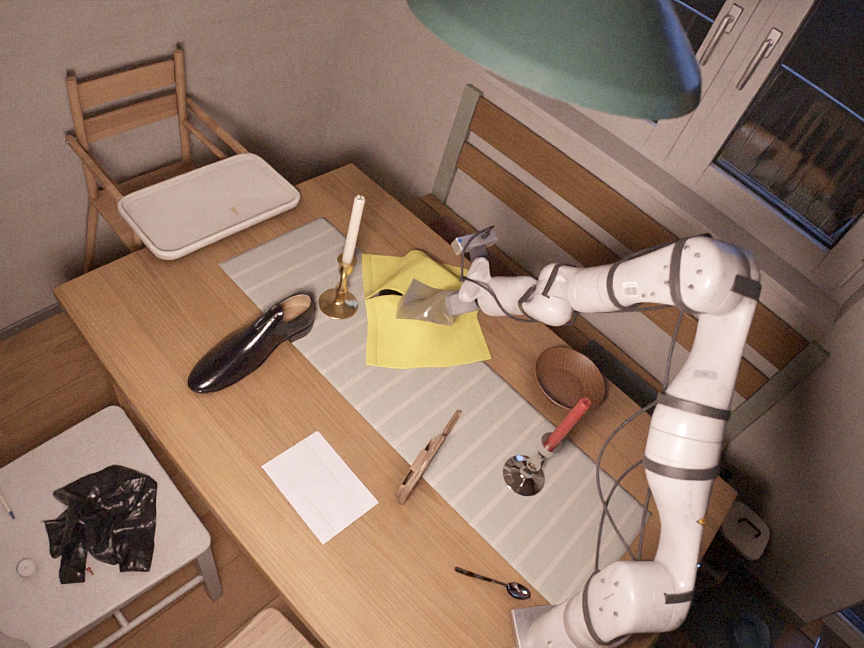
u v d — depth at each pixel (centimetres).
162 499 122.9
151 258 126.2
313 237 142.3
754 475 174.9
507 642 93.9
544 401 128.3
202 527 121.5
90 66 147.1
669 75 53.8
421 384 123.1
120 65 153.8
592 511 113.6
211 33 169.1
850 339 136.9
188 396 108.0
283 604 156.7
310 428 110.4
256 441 106.0
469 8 52.0
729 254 65.9
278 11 181.6
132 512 116.5
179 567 115.5
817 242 141.6
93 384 182.7
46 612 102.1
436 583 97.7
